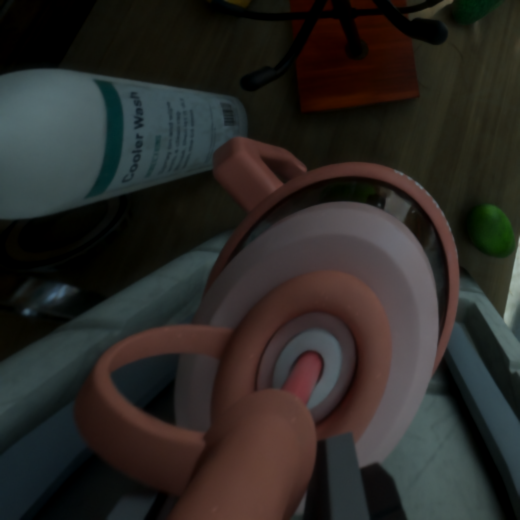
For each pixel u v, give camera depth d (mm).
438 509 129
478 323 261
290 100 356
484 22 438
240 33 352
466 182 397
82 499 105
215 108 277
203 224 316
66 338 143
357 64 339
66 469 103
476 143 409
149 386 135
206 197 320
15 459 100
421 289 91
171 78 327
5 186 131
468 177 399
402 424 80
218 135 277
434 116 399
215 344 70
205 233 316
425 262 98
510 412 171
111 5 323
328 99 325
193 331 69
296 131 352
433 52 411
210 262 238
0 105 132
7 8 262
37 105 141
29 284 226
